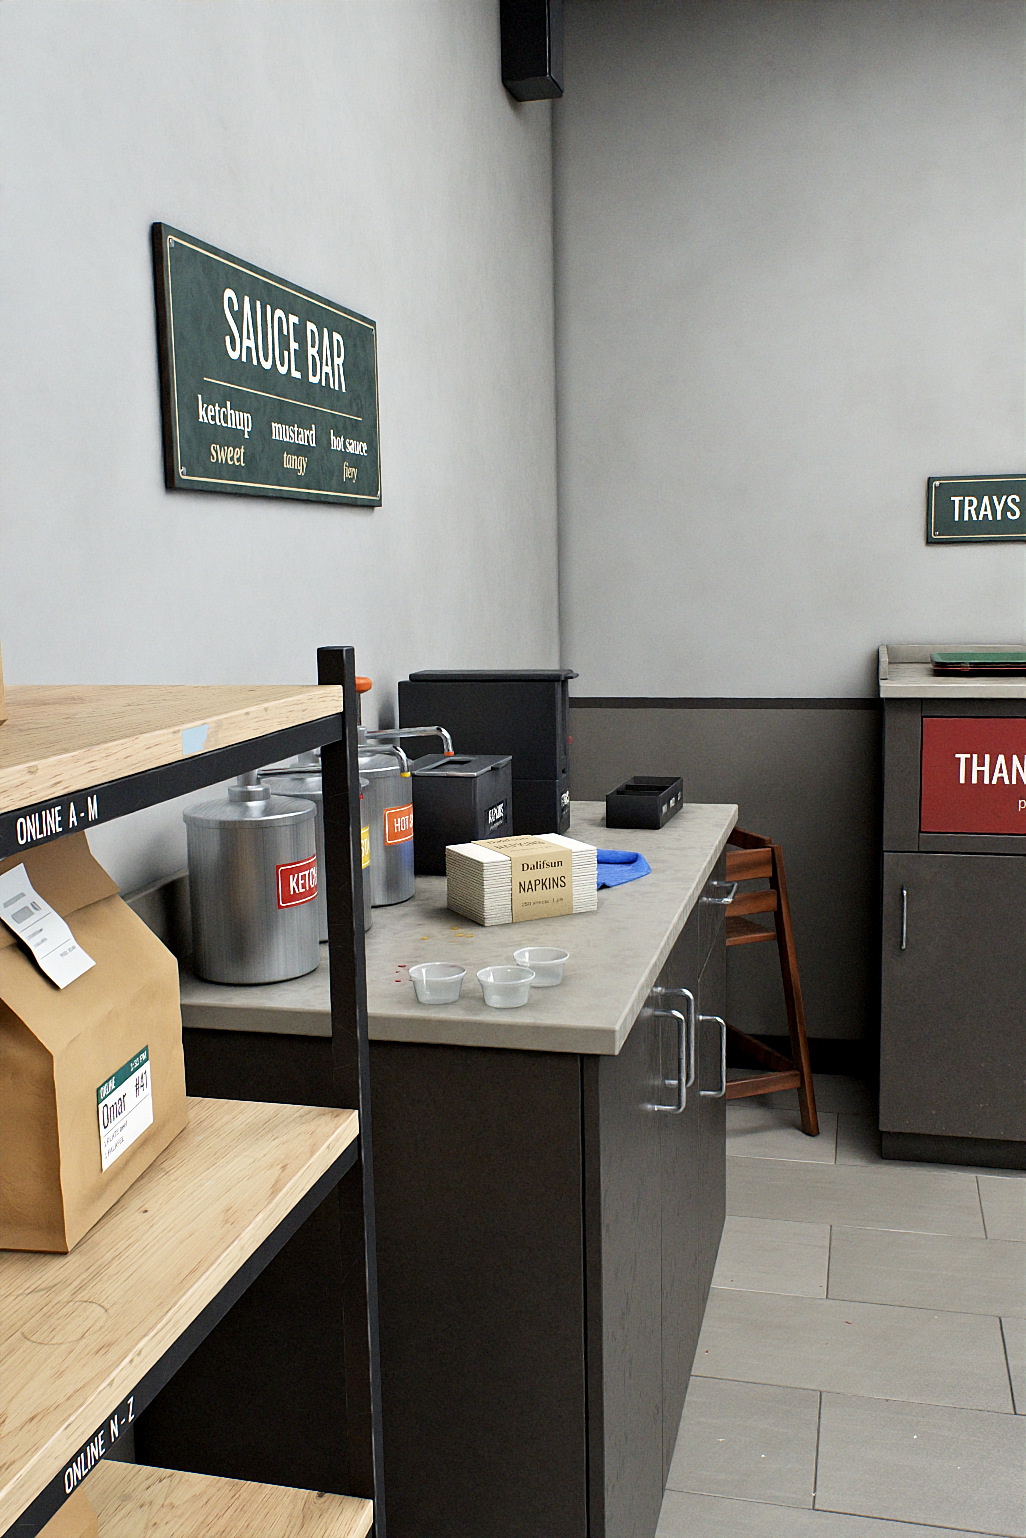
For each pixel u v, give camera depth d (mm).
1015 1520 2056
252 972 1587
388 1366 1557
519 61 3143
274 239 1987
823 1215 3017
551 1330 1503
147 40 1634
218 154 1814
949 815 3078
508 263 3246
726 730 3767
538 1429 1523
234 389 1835
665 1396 1976
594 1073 1452
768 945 3822
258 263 1936
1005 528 3513
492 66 3086
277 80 1988
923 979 3139
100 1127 1010
